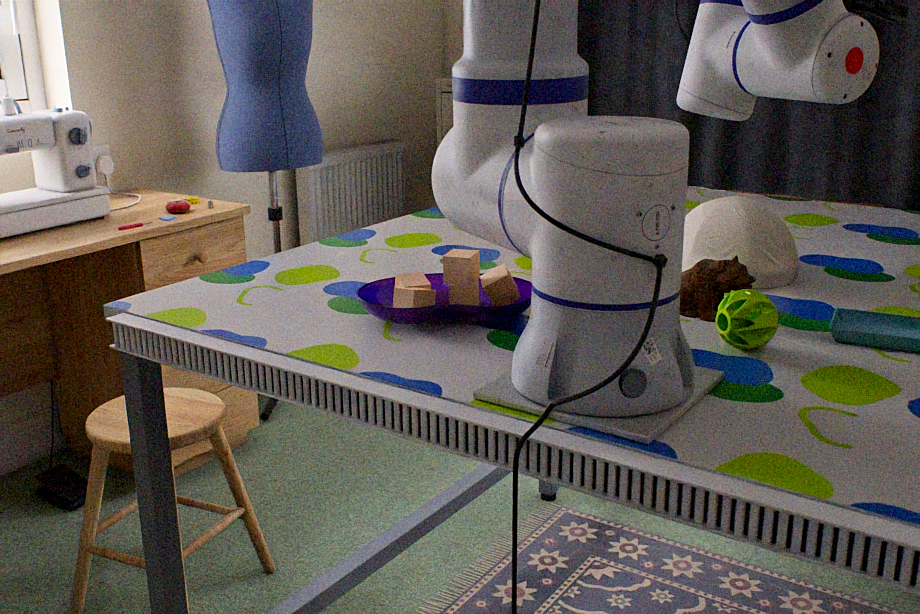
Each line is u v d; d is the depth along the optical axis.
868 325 1.252
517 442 0.980
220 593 2.220
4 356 2.683
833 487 0.853
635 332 0.972
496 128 1.067
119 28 2.889
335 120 3.753
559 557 2.337
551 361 0.995
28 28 2.778
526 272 1.534
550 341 1.000
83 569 2.123
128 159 2.991
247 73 2.906
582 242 0.951
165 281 2.553
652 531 2.458
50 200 2.428
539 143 0.970
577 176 0.935
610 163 0.920
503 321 1.302
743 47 1.170
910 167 1.935
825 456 0.910
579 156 0.929
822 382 1.085
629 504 0.915
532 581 2.242
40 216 2.411
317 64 3.619
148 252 2.492
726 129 2.128
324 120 3.701
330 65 3.679
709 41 1.222
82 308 2.683
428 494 2.654
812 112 2.019
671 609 2.134
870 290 1.420
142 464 1.457
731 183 2.160
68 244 2.307
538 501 2.610
